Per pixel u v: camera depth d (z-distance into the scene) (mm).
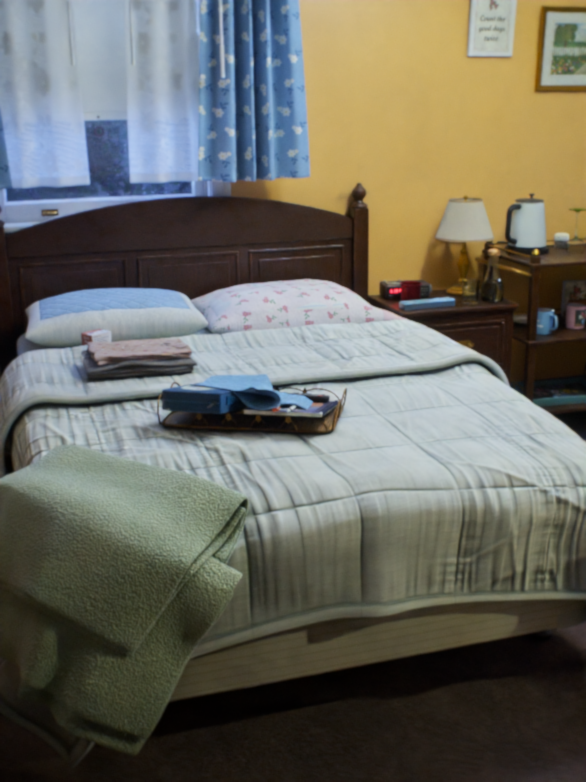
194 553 1824
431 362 2848
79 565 1806
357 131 3854
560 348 4419
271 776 2067
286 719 2260
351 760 2114
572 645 2548
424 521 2038
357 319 3483
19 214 3610
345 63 3765
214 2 3424
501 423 2434
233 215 3736
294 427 2363
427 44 3843
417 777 2057
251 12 3489
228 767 2097
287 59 3515
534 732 2197
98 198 3692
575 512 2158
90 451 2079
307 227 3838
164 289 3739
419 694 2348
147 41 3439
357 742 2174
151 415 2507
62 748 2042
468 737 2185
